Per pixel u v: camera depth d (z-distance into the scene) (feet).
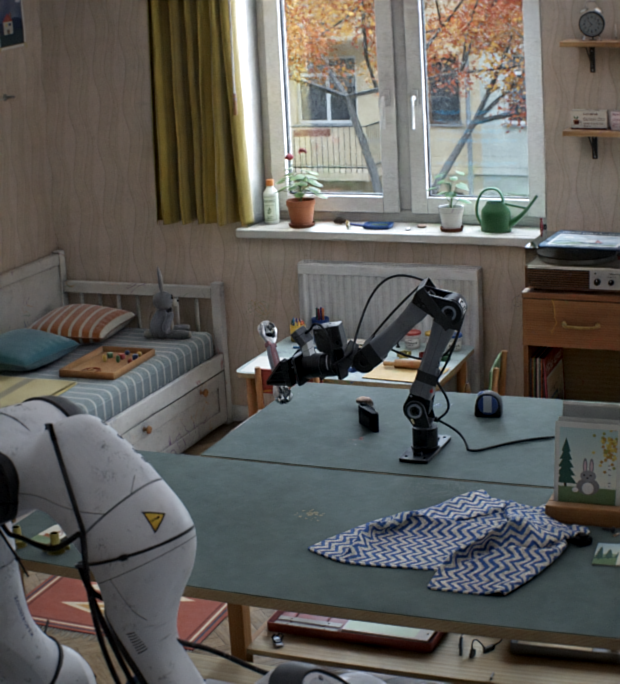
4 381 17.541
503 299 18.162
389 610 8.410
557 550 8.947
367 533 9.434
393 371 16.839
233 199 18.886
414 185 18.857
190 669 4.439
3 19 18.921
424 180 18.782
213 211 18.995
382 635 11.811
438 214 18.906
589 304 16.255
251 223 18.794
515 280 18.031
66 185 20.330
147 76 19.350
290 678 4.145
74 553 9.485
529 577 8.662
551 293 16.405
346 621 12.241
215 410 19.652
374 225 18.649
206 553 9.408
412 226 18.797
